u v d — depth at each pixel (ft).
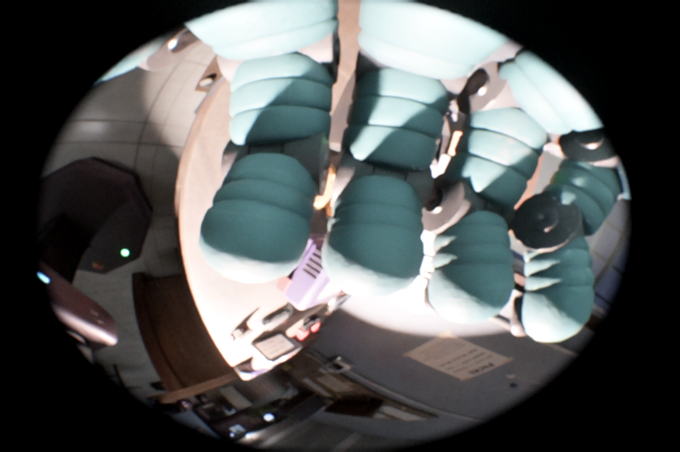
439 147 0.535
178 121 1.354
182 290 2.159
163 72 0.607
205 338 1.494
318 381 2.425
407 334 1.351
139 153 1.216
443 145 0.523
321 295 0.484
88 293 0.893
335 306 1.280
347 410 1.449
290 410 1.766
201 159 0.229
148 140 1.210
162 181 1.707
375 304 1.577
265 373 1.330
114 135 0.768
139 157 1.247
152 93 0.767
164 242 2.138
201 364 1.046
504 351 0.678
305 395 2.837
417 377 1.188
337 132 0.344
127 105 0.629
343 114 0.324
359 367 1.748
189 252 0.300
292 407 1.941
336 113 0.335
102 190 0.721
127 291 1.667
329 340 2.054
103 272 0.892
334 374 2.029
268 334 0.881
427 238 1.260
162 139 1.358
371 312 1.609
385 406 1.331
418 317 1.296
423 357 1.200
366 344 1.662
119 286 1.515
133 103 0.675
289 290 0.485
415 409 0.988
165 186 1.782
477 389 0.628
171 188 1.873
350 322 1.789
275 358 0.683
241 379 1.050
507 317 0.781
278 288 0.510
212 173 0.260
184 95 1.120
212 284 0.388
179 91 1.021
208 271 0.361
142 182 1.466
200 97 1.304
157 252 2.085
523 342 0.586
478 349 0.861
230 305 0.484
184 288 2.224
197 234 0.299
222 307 0.458
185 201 0.249
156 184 1.655
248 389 0.941
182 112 1.299
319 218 0.582
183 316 1.677
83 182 0.499
